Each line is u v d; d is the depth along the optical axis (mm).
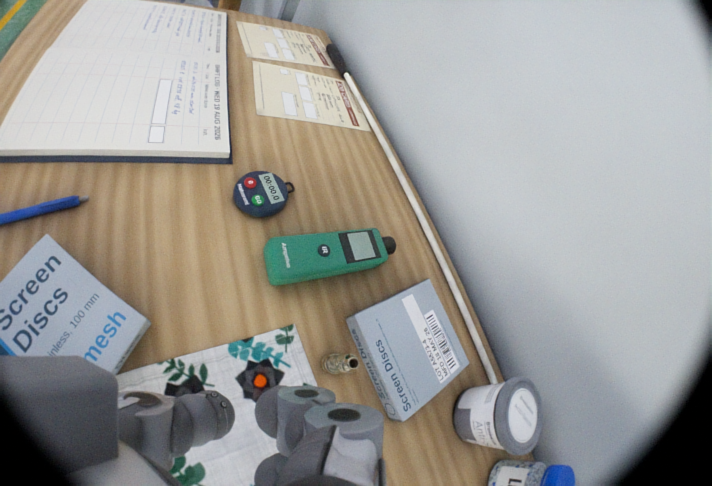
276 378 216
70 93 243
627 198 217
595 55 228
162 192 262
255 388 203
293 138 396
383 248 316
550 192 295
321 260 271
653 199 193
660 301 180
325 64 563
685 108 156
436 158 447
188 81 344
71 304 150
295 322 256
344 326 276
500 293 357
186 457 144
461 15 371
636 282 206
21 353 109
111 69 290
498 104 345
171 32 389
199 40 409
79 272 165
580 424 231
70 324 142
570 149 270
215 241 264
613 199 231
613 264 230
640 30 179
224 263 256
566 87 264
